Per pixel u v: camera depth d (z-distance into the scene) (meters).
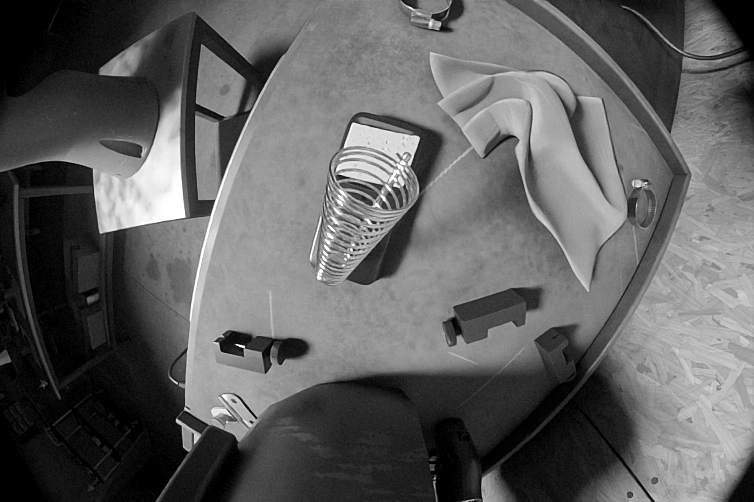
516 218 0.185
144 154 0.325
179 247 1.143
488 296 0.201
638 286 0.186
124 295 1.240
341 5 0.139
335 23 0.144
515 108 0.132
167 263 1.169
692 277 0.145
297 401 0.180
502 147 0.171
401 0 0.128
